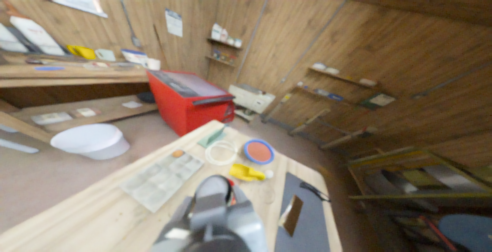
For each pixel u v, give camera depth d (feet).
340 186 4.795
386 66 4.096
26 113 2.903
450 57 3.408
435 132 4.585
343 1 3.661
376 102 4.673
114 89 4.357
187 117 2.590
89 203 0.898
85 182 2.532
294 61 5.290
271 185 1.516
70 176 2.542
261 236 0.225
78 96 3.709
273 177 1.636
